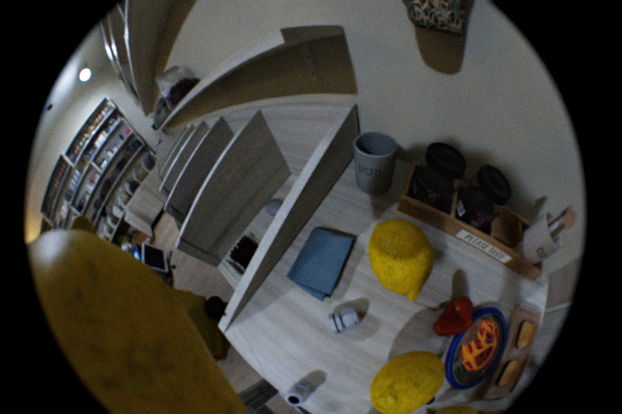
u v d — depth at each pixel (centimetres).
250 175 45.4
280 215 22.1
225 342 94.5
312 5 10.2
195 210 35.1
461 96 11.0
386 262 14.3
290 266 23.2
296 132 38.5
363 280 19.2
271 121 40.0
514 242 10.3
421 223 20.5
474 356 6.5
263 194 52.8
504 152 10.2
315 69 21.9
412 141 23.3
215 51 25.2
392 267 13.6
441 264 16.4
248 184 46.2
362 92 21.7
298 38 10.1
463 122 13.6
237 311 20.5
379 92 19.9
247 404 11.6
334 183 29.3
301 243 24.8
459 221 15.2
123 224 184.6
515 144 7.6
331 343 15.8
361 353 14.0
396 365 8.7
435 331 10.9
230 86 37.2
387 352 13.1
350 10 9.3
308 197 24.1
